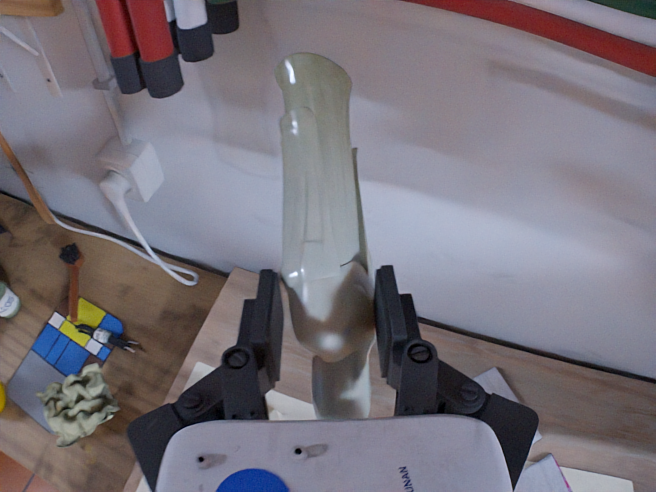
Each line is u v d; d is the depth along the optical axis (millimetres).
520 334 547
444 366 136
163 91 227
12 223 723
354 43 299
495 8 148
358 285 173
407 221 444
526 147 318
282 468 96
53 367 545
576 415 477
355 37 294
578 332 496
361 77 322
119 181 473
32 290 630
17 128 562
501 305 507
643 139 263
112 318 605
